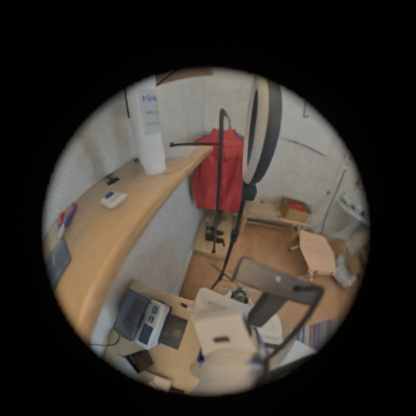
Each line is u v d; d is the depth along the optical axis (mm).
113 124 203
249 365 66
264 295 118
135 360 178
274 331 142
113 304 341
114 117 190
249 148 317
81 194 199
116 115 191
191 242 1478
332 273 808
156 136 154
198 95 641
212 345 101
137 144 154
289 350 260
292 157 1047
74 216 133
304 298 95
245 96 671
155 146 165
